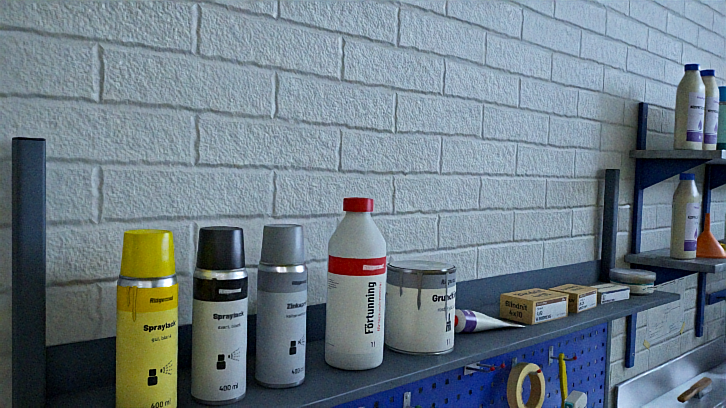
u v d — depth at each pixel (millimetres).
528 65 1408
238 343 730
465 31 1248
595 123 1638
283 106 957
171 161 838
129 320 654
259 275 788
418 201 1181
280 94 952
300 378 798
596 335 1613
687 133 1688
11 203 709
